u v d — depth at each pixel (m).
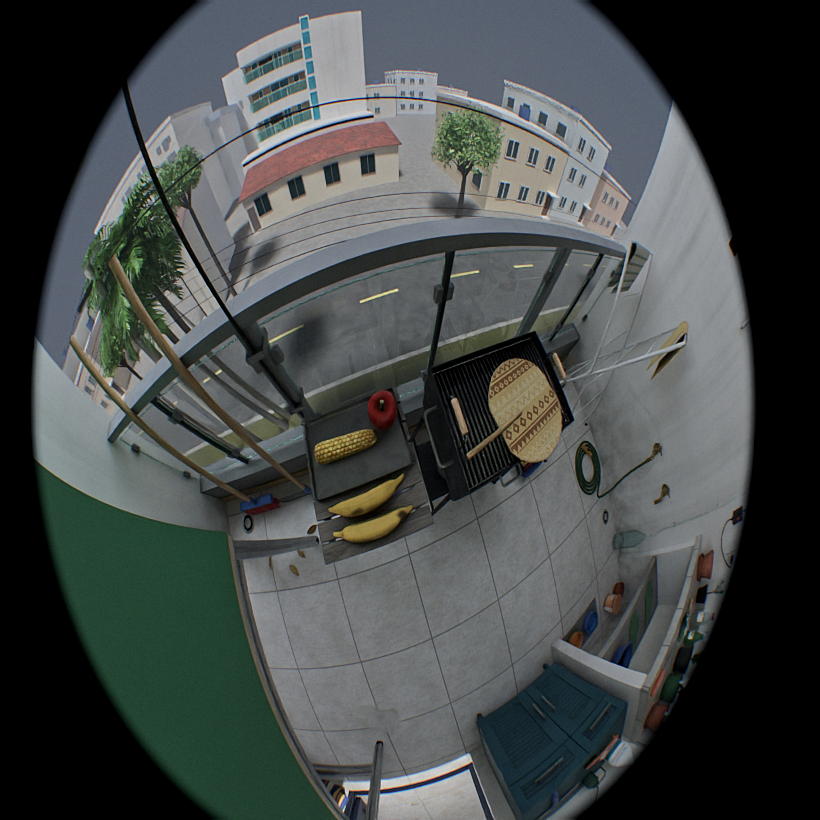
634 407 0.757
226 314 0.339
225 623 0.267
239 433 0.578
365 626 0.906
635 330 0.664
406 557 1.035
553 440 0.473
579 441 1.187
